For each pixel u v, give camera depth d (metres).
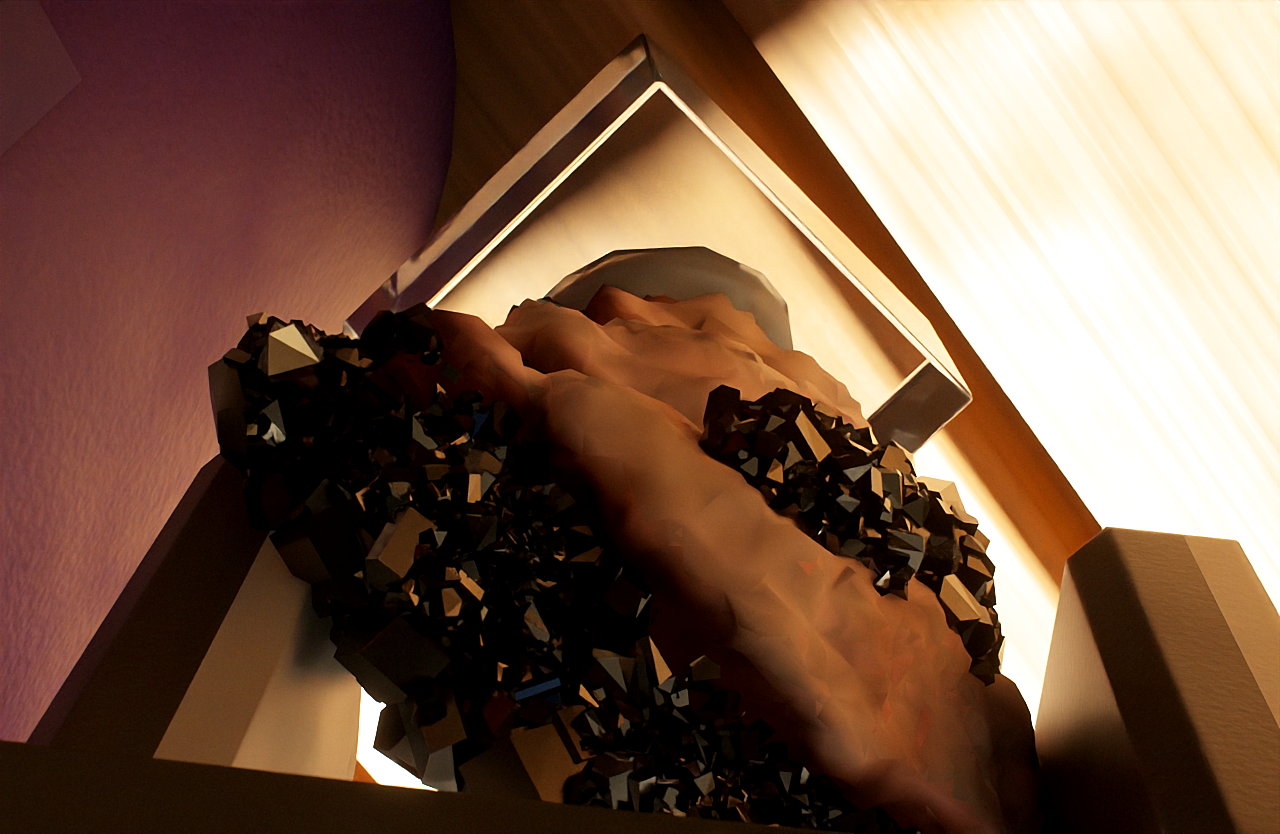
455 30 0.271
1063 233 0.246
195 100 0.231
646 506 0.117
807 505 0.122
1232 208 0.234
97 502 0.232
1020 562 0.279
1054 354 0.257
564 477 0.121
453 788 0.112
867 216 0.270
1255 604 0.127
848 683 0.119
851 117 0.251
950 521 0.131
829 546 0.122
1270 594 0.263
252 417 0.121
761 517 0.119
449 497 0.115
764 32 0.249
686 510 0.118
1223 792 0.104
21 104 0.212
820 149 0.268
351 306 0.275
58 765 0.073
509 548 0.116
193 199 0.233
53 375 0.220
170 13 0.227
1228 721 0.112
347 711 0.138
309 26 0.245
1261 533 0.258
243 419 0.121
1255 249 0.236
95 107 0.220
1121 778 0.115
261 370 0.120
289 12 0.242
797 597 0.118
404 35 0.260
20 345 0.215
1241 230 0.235
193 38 0.230
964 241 0.254
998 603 0.285
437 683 0.113
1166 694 0.115
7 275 0.212
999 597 0.284
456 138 0.281
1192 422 0.253
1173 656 0.119
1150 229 0.241
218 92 0.234
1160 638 0.121
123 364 0.229
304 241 0.253
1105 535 0.136
